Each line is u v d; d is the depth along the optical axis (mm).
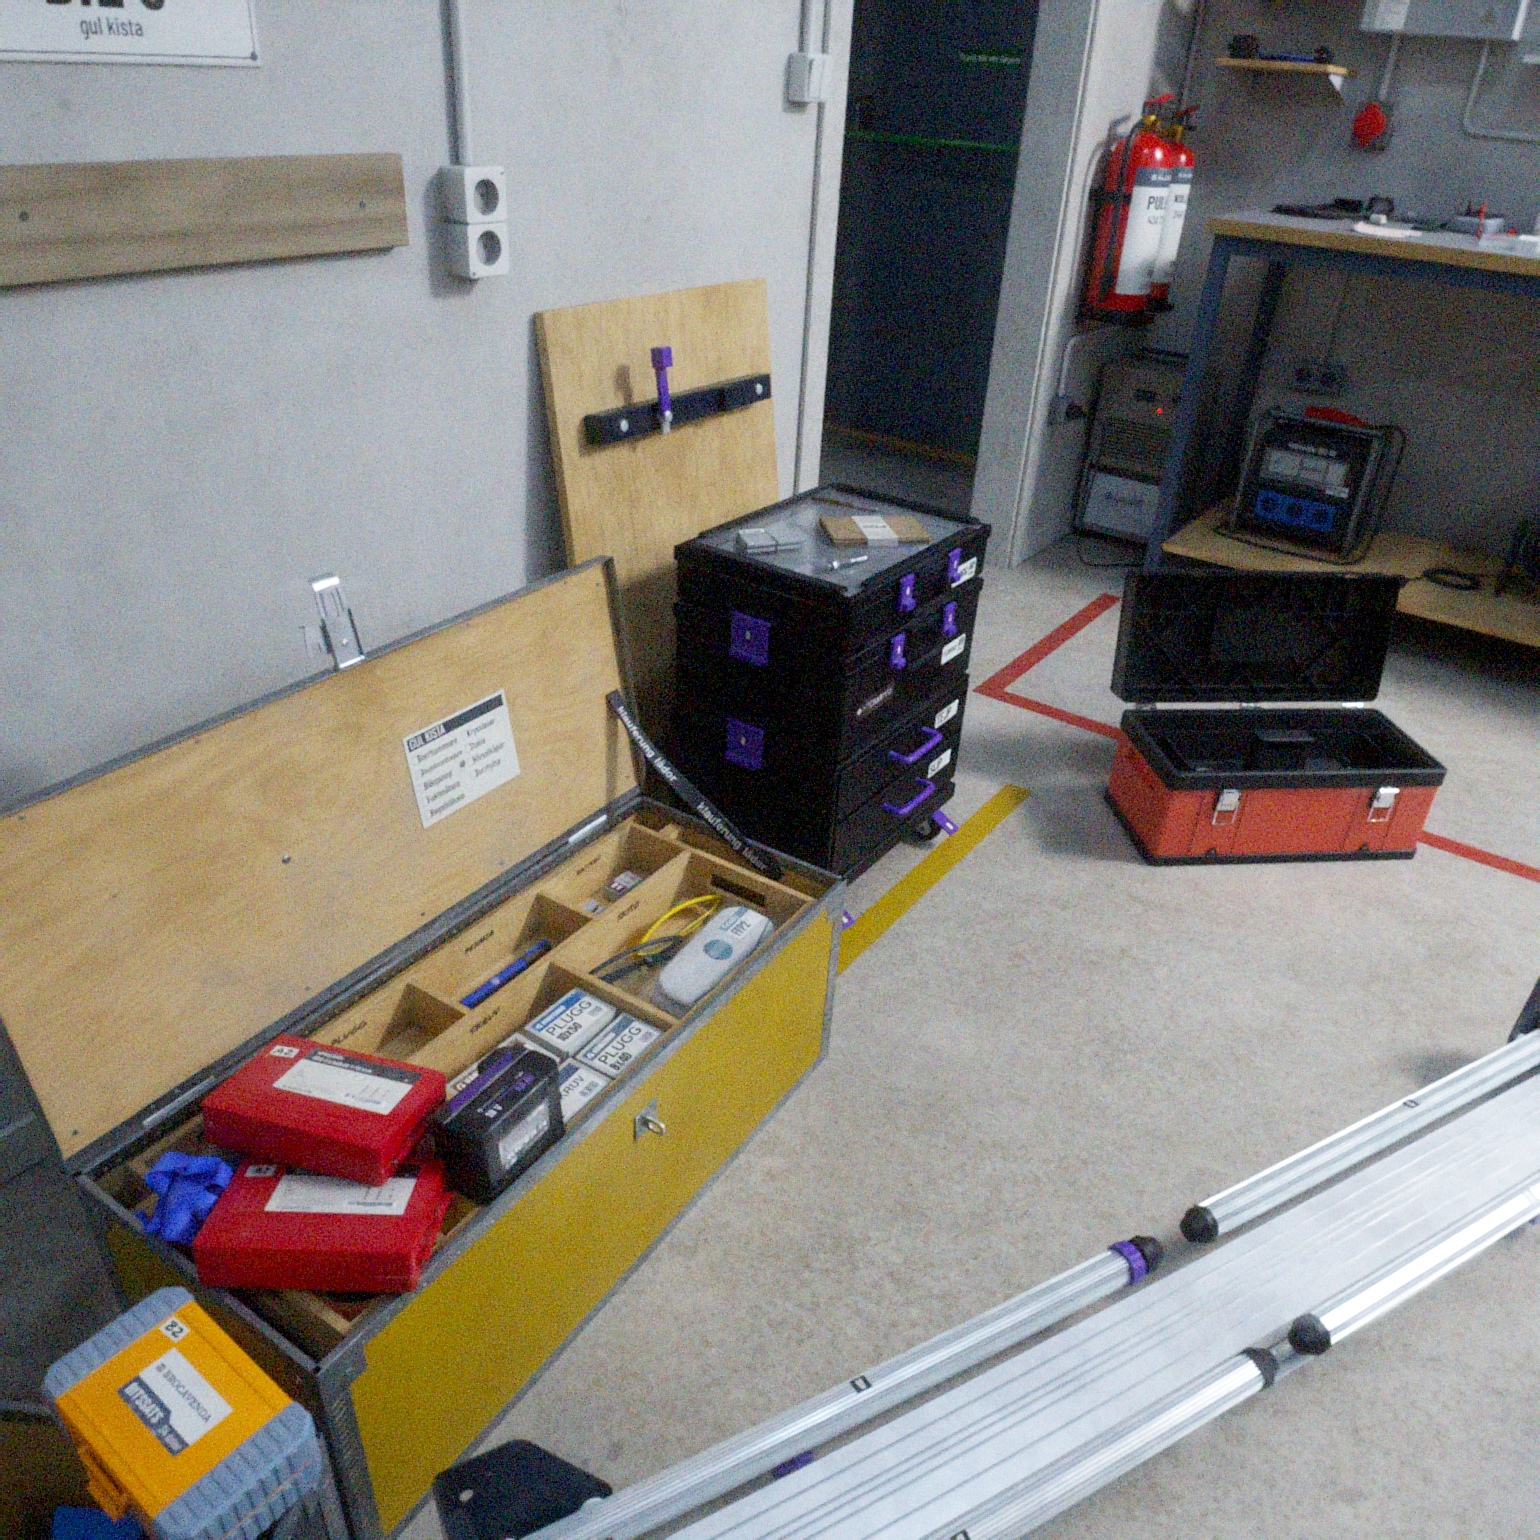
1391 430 2932
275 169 1194
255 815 1105
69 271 1069
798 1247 1322
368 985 1239
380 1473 981
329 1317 921
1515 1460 1144
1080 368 3172
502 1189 1027
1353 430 2937
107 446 1171
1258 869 2020
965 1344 1119
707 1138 1335
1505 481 3042
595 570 1442
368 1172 972
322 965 1195
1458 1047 1659
